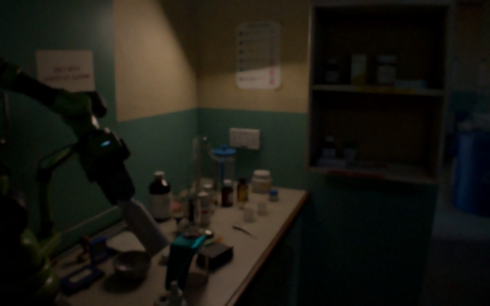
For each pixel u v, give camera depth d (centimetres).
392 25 129.1
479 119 471.6
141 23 125.2
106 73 106.8
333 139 146.8
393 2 108.8
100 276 85.2
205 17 160.0
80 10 94.0
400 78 131.7
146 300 77.3
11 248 52.6
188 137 164.9
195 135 171.0
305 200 145.5
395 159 138.1
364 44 134.7
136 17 122.3
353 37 135.8
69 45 92.0
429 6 107.2
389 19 129.1
